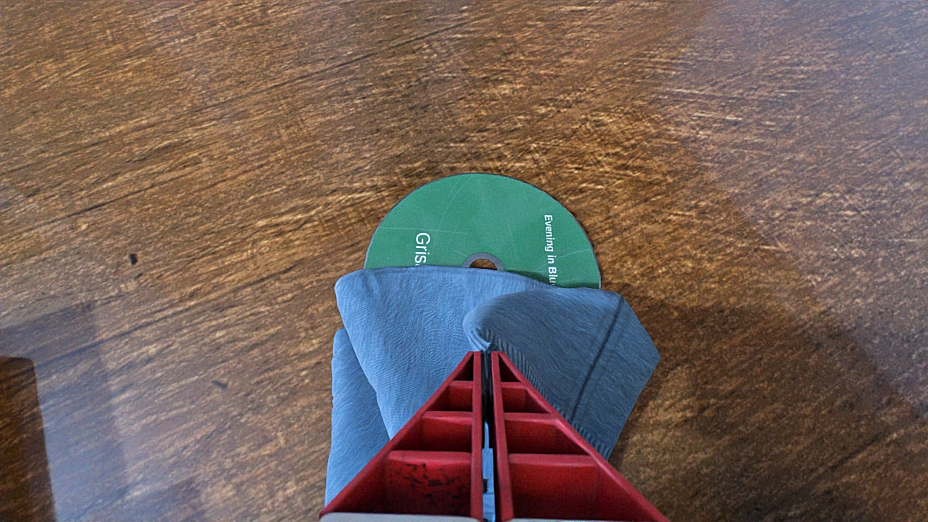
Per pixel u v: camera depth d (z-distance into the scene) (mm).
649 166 252
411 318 198
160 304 206
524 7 302
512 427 103
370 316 192
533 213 233
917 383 207
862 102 280
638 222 236
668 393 200
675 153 257
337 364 188
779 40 301
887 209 247
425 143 251
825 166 258
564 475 88
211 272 213
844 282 227
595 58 285
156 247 217
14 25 273
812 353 211
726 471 188
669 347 209
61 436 181
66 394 188
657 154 256
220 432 185
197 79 262
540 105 267
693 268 227
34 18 276
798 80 286
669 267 226
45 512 170
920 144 268
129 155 238
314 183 237
